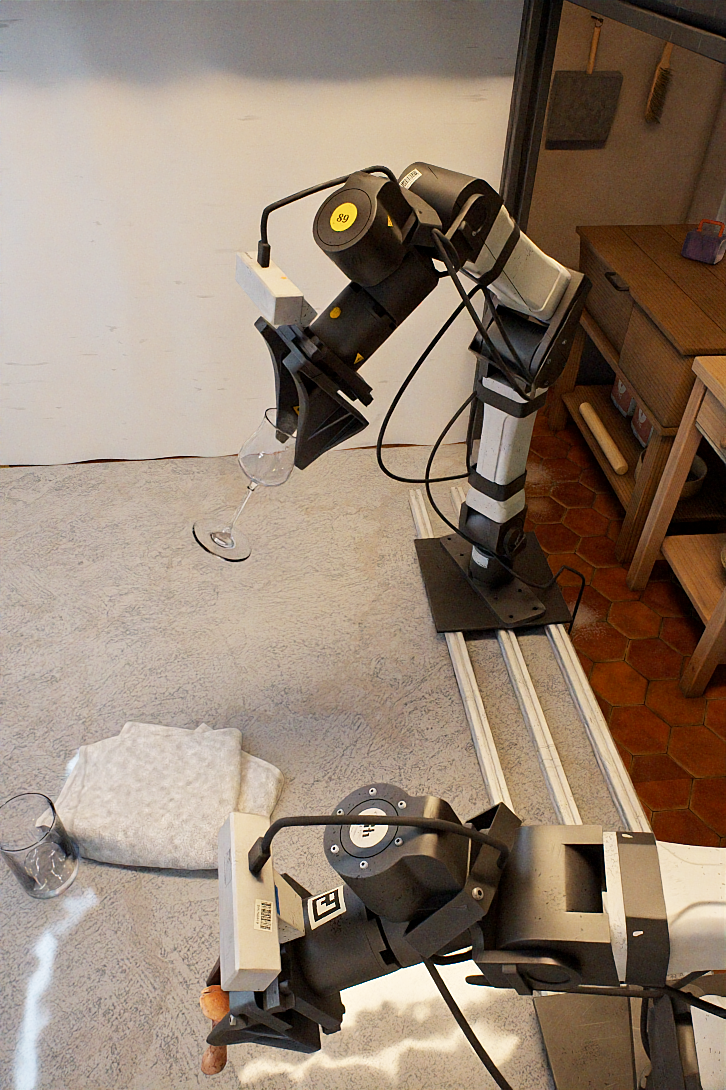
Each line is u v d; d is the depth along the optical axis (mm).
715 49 585
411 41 1005
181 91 1012
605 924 395
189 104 1022
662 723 2077
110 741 909
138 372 1272
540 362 824
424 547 1180
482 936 422
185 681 1011
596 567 2548
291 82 1023
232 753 891
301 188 1114
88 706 978
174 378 1293
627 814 856
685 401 2119
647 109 2687
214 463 1383
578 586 2473
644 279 2337
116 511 1275
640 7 704
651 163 2841
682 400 2115
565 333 827
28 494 1306
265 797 864
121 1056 691
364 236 568
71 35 957
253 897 412
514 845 447
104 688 1000
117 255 1141
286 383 707
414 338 1296
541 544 2623
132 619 1093
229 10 959
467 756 933
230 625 1087
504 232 690
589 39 2555
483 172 1125
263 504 1296
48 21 947
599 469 2962
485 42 1018
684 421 2061
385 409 1386
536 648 1065
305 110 1047
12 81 983
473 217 630
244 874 419
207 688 1003
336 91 1036
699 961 401
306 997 444
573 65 2602
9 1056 690
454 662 1033
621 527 2699
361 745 942
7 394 1276
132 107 1019
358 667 1034
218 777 864
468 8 990
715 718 2092
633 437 2807
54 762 917
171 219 1120
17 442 1339
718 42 581
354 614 1108
